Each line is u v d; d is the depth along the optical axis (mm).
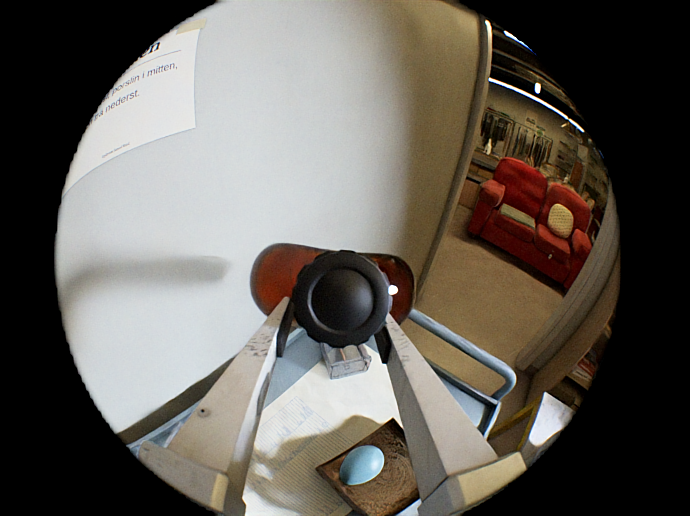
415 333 1697
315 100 374
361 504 269
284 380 480
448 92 749
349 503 248
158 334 338
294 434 393
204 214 327
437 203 1237
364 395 471
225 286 420
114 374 274
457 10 500
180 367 404
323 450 374
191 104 230
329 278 79
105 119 145
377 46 397
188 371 426
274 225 449
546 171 3633
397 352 73
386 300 80
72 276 180
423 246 1402
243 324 505
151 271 292
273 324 83
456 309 1902
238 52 233
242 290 459
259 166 362
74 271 182
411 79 543
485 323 1799
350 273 80
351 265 80
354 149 519
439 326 486
